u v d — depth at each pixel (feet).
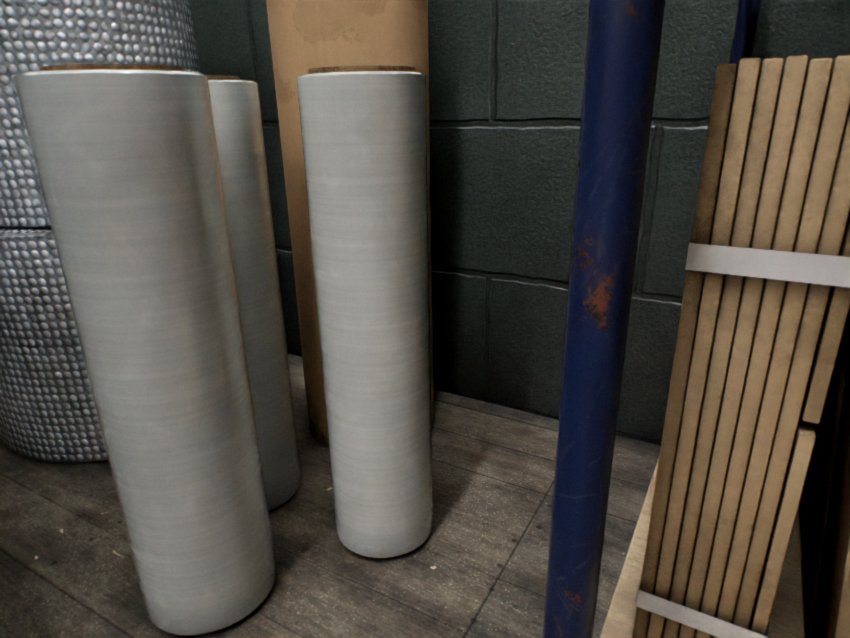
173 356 1.357
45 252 2.155
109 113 1.155
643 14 0.442
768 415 0.854
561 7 2.170
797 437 0.846
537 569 1.868
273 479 2.115
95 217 1.218
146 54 2.223
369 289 1.575
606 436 0.579
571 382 0.569
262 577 1.729
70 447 2.453
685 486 0.954
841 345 1.069
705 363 0.876
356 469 1.797
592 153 0.490
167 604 1.607
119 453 1.453
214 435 1.476
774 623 1.313
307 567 1.898
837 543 0.950
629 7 0.442
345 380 1.696
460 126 2.520
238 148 1.722
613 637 1.288
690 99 2.056
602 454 0.584
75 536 2.060
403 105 1.447
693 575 1.002
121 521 2.130
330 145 1.457
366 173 1.466
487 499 2.203
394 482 1.808
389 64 1.982
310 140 1.494
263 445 2.048
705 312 0.852
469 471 2.372
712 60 1.986
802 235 0.762
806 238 0.761
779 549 0.909
